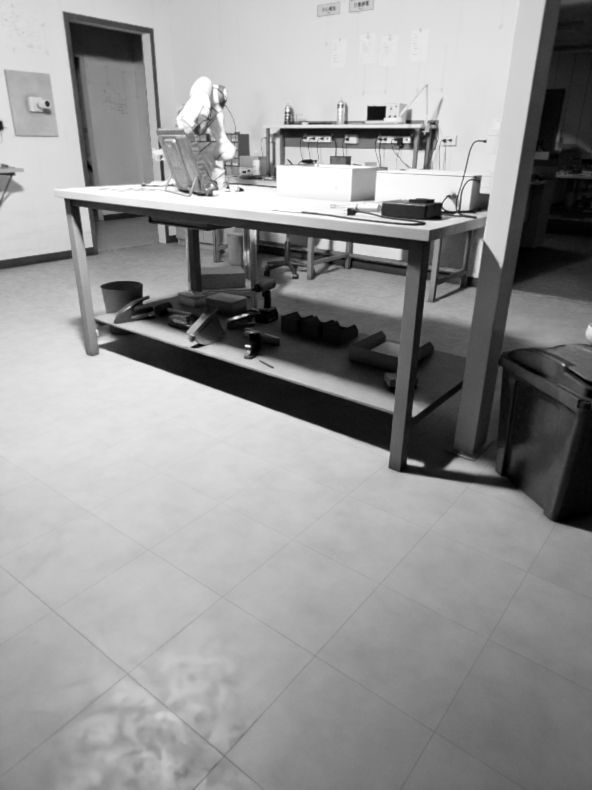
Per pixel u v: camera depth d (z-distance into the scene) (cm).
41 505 184.3
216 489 194.1
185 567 158.6
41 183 520.2
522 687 125.0
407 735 114.5
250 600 147.5
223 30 545.0
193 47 573.2
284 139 540.4
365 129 487.5
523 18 162.0
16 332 346.7
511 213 180.7
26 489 192.5
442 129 449.4
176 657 131.0
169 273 505.0
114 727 115.2
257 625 140.0
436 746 112.5
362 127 457.1
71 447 219.0
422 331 360.1
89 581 153.0
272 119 543.0
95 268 519.9
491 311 194.7
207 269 402.9
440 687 124.7
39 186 519.5
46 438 225.3
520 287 474.7
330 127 474.4
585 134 1112.6
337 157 488.3
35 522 176.1
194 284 357.7
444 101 441.7
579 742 113.7
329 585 152.9
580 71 1085.3
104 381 278.9
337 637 136.9
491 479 202.4
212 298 317.9
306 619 141.9
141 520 177.8
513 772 108.1
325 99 502.7
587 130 1108.5
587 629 140.3
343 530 174.6
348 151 505.0
